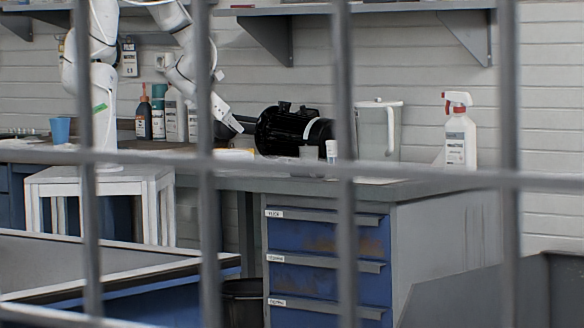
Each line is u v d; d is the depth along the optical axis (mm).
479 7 4593
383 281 4415
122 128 5899
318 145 5016
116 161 450
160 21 4764
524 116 4704
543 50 4637
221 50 5534
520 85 4703
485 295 4426
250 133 5287
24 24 6214
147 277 2102
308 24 5248
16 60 6318
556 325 4660
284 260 4618
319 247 4565
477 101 4814
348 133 397
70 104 6118
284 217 4601
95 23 4592
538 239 4712
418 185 4393
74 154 462
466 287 4358
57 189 4485
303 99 5295
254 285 5360
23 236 2506
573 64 4573
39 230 4499
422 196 4409
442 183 372
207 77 429
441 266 4522
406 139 5015
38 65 6228
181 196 5744
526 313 4582
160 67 5694
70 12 6043
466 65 4832
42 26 6187
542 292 4639
